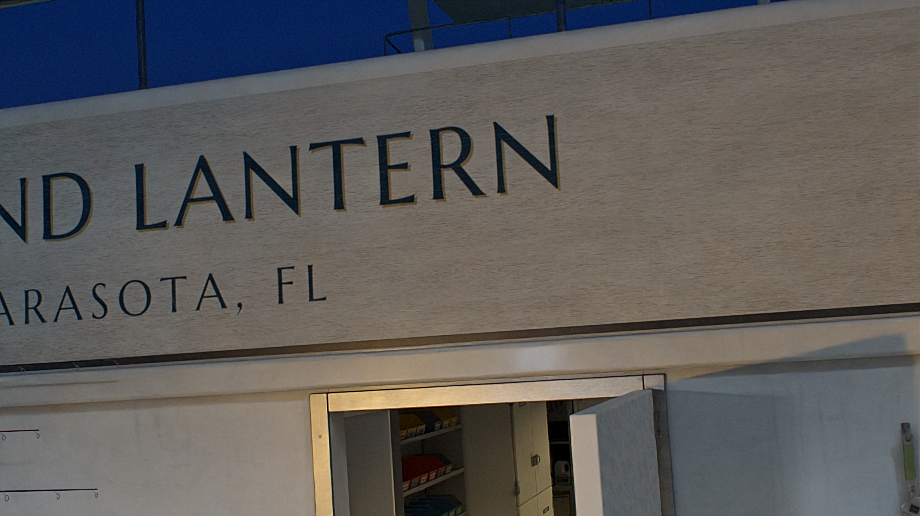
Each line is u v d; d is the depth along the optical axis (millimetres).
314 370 2937
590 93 2840
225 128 3106
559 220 2830
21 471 3185
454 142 2924
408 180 2948
